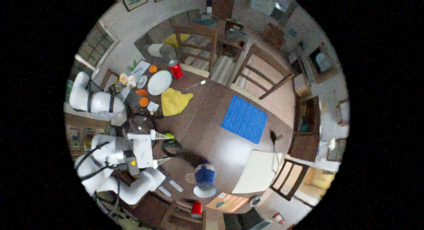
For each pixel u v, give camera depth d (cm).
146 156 17.1
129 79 36.0
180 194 34.1
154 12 44.6
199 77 47.7
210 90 46.2
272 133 42.0
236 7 115.3
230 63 138.1
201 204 30.9
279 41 127.9
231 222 32.8
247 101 45.4
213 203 32.5
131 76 36.8
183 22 92.4
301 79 100.0
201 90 46.1
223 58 140.2
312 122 72.8
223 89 46.4
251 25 175.0
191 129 42.3
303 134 83.6
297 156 74.9
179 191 34.6
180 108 42.9
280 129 42.5
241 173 37.7
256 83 64.9
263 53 37.1
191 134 41.8
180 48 64.0
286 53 171.3
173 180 36.3
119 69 69.6
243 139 41.5
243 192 34.3
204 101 45.0
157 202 67.2
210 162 39.2
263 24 138.3
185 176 37.2
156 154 39.1
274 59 35.3
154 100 44.8
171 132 41.7
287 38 119.8
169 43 85.1
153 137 20.7
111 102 17.0
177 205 42.4
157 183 27.4
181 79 47.4
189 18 93.4
